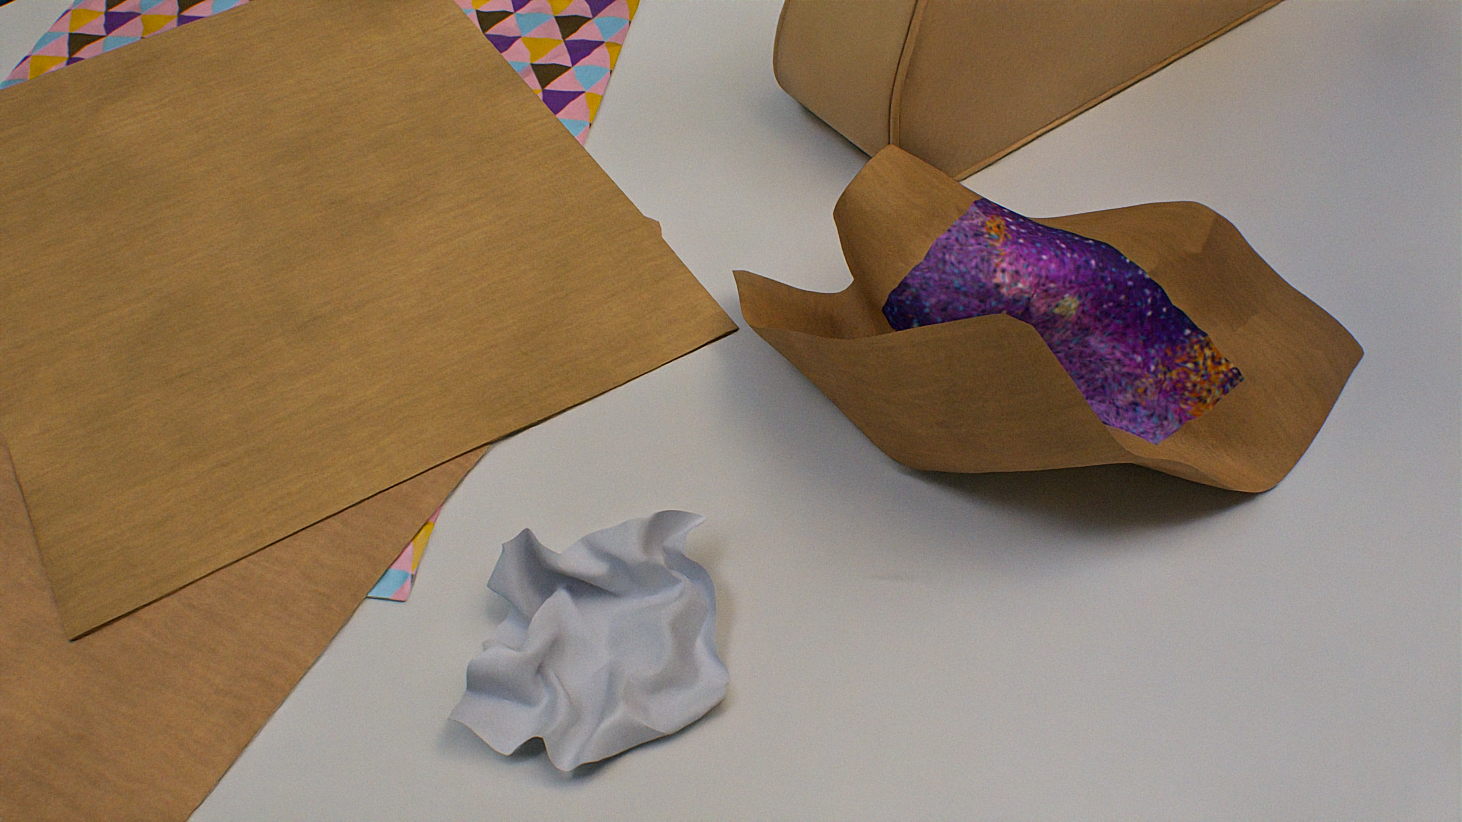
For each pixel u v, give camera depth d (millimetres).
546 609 350
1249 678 342
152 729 341
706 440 401
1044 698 340
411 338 428
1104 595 360
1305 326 403
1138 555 368
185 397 414
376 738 339
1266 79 511
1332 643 348
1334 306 429
